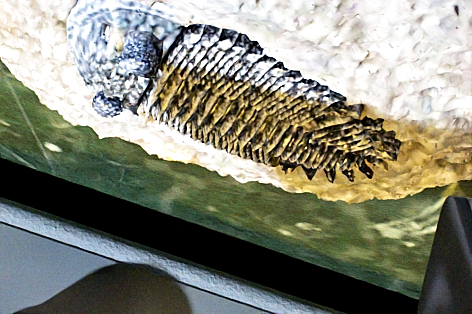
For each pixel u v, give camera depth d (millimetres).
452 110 150
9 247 229
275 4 136
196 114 156
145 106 157
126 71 151
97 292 229
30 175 255
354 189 181
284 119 157
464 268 109
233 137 158
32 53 167
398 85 144
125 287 231
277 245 252
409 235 227
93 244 234
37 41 161
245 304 235
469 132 153
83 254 232
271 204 232
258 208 236
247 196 232
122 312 228
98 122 180
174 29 146
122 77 151
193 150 180
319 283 266
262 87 150
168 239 268
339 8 136
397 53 139
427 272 125
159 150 184
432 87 146
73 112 180
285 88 149
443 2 135
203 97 154
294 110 153
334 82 147
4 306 223
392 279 251
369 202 218
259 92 150
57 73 168
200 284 235
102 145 229
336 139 159
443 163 166
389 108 149
